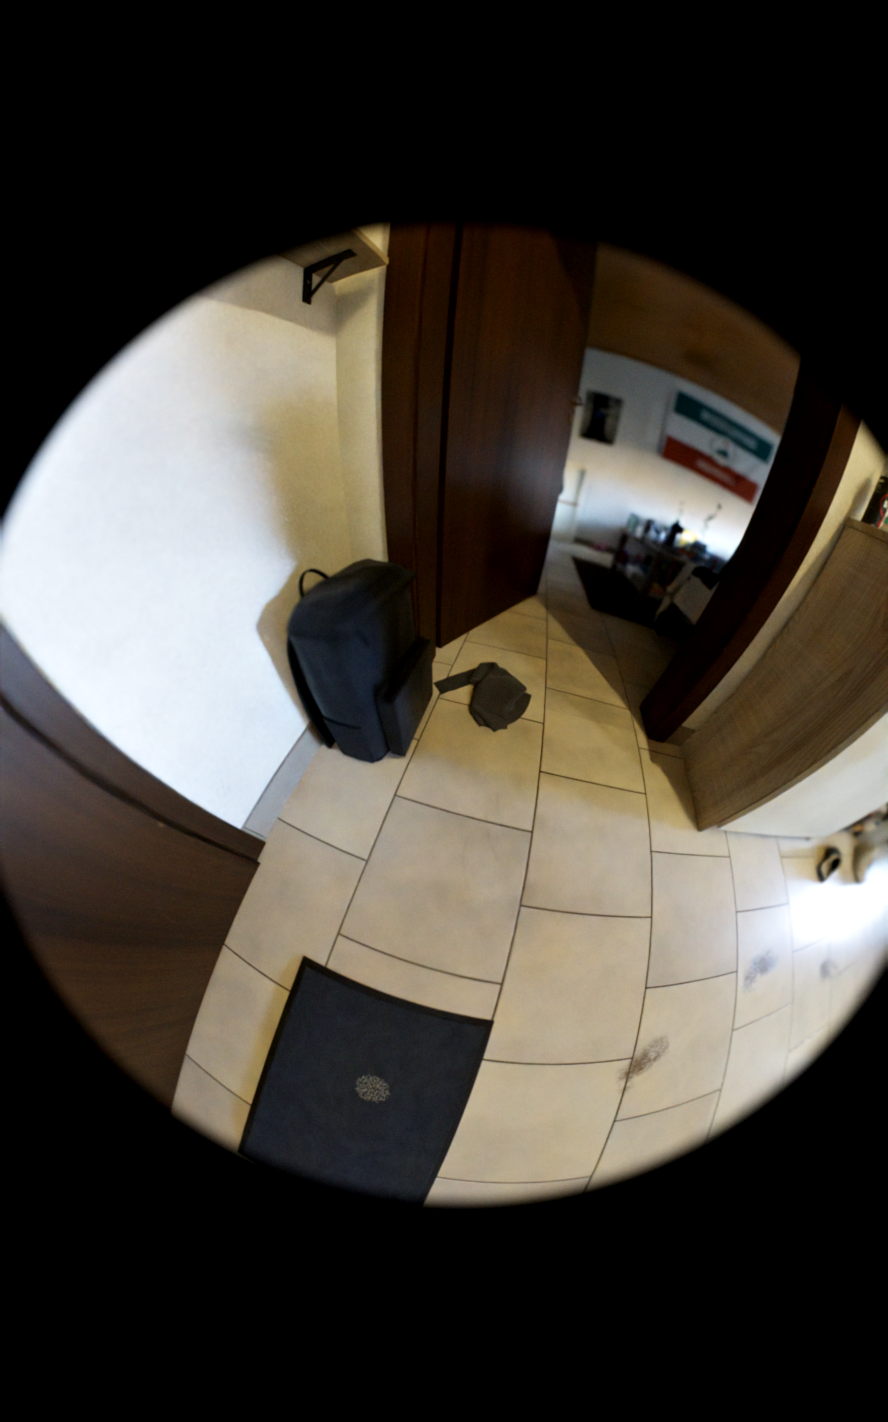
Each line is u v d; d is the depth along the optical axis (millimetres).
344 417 316
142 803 197
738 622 406
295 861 466
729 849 493
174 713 256
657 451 1614
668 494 1926
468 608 971
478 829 561
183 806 269
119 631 150
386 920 415
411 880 476
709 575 779
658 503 2058
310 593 367
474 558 821
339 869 472
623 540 1721
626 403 1336
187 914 234
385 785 616
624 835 551
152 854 194
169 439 99
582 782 651
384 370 230
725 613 446
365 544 553
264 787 481
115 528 100
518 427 549
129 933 119
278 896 407
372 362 221
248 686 398
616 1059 198
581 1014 285
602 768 682
